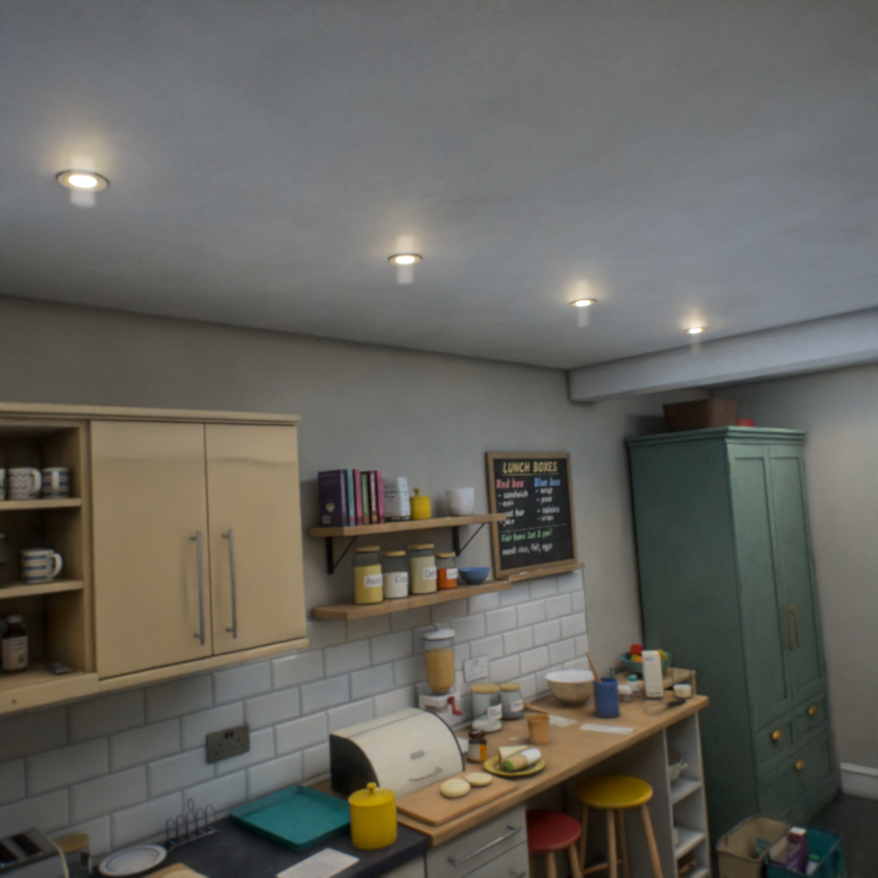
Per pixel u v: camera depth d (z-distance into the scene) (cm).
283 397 265.2
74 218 155.9
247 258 187.1
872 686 430.2
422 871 210.9
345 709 269.4
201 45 101.2
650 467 409.0
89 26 95.8
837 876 321.5
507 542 339.8
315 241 178.2
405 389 306.9
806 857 325.4
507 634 334.4
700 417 404.3
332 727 264.7
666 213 174.3
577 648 369.3
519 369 360.7
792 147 143.7
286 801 242.2
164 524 195.6
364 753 238.7
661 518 404.0
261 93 113.7
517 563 343.3
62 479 184.8
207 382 245.2
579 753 270.4
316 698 261.3
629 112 126.4
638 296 248.3
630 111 126.1
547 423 372.0
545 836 264.5
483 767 262.4
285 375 266.7
